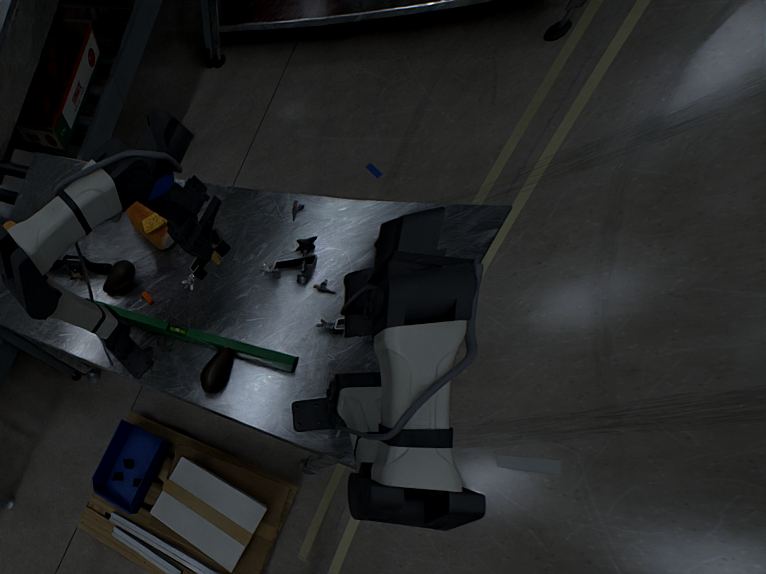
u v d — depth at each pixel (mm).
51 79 1601
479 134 1558
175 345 945
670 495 1222
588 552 1242
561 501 1277
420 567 1345
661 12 1469
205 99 2016
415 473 404
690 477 1219
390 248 465
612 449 1269
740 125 1350
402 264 448
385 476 415
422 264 443
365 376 657
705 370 1253
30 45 1214
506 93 1558
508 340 1393
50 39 1594
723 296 1276
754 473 1193
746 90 1364
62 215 572
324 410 787
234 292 918
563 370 1336
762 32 1385
